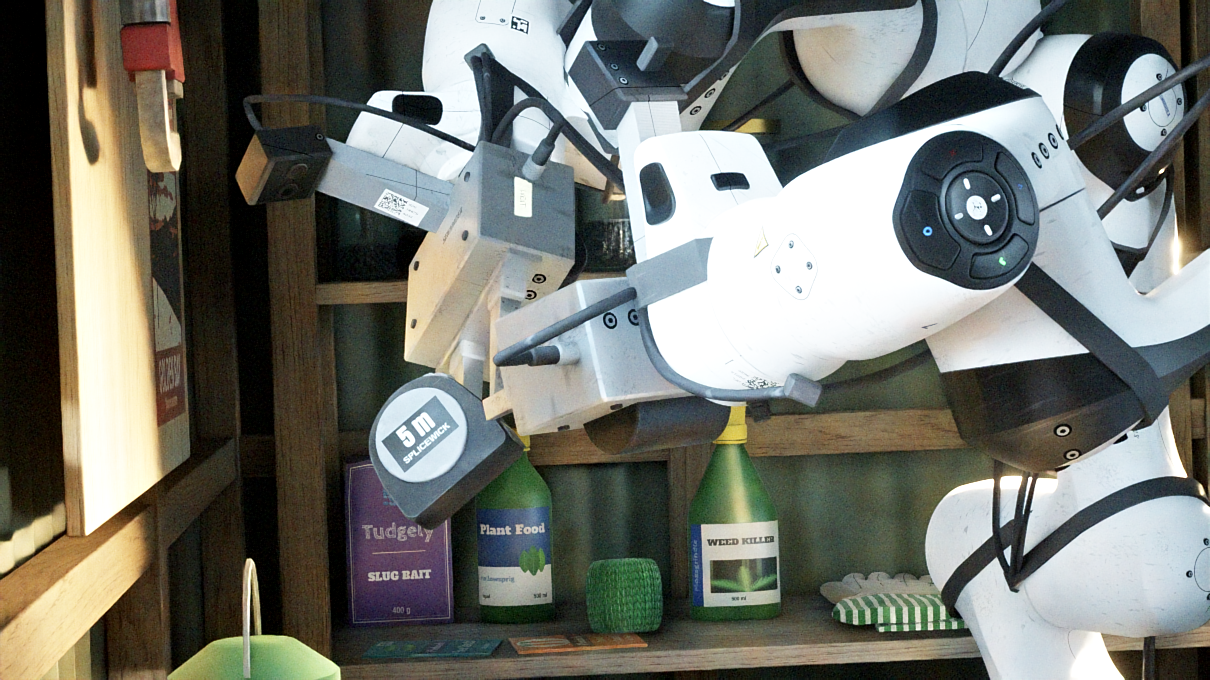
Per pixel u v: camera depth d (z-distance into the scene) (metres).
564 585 2.735
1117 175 1.720
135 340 1.707
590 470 2.741
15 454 1.580
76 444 1.442
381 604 2.545
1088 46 1.711
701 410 1.191
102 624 1.901
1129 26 2.756
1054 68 1.721
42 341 1.666
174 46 1.526
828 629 2.420
